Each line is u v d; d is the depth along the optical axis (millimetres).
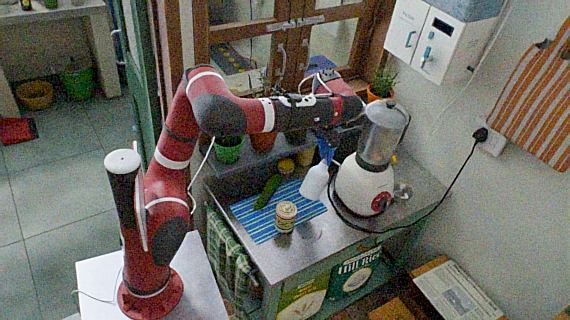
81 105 3168
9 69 3045
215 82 1057
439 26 1420
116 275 1447
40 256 2219
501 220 1673
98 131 2979
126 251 1192
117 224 2420
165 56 1314
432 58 1479
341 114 1173
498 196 1651
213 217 1652
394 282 2281
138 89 1693
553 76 1254
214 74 1084
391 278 2230
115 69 3148
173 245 1183
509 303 1764
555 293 1572
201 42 1316
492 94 1542
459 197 1817
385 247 2378
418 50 1525
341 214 1657
